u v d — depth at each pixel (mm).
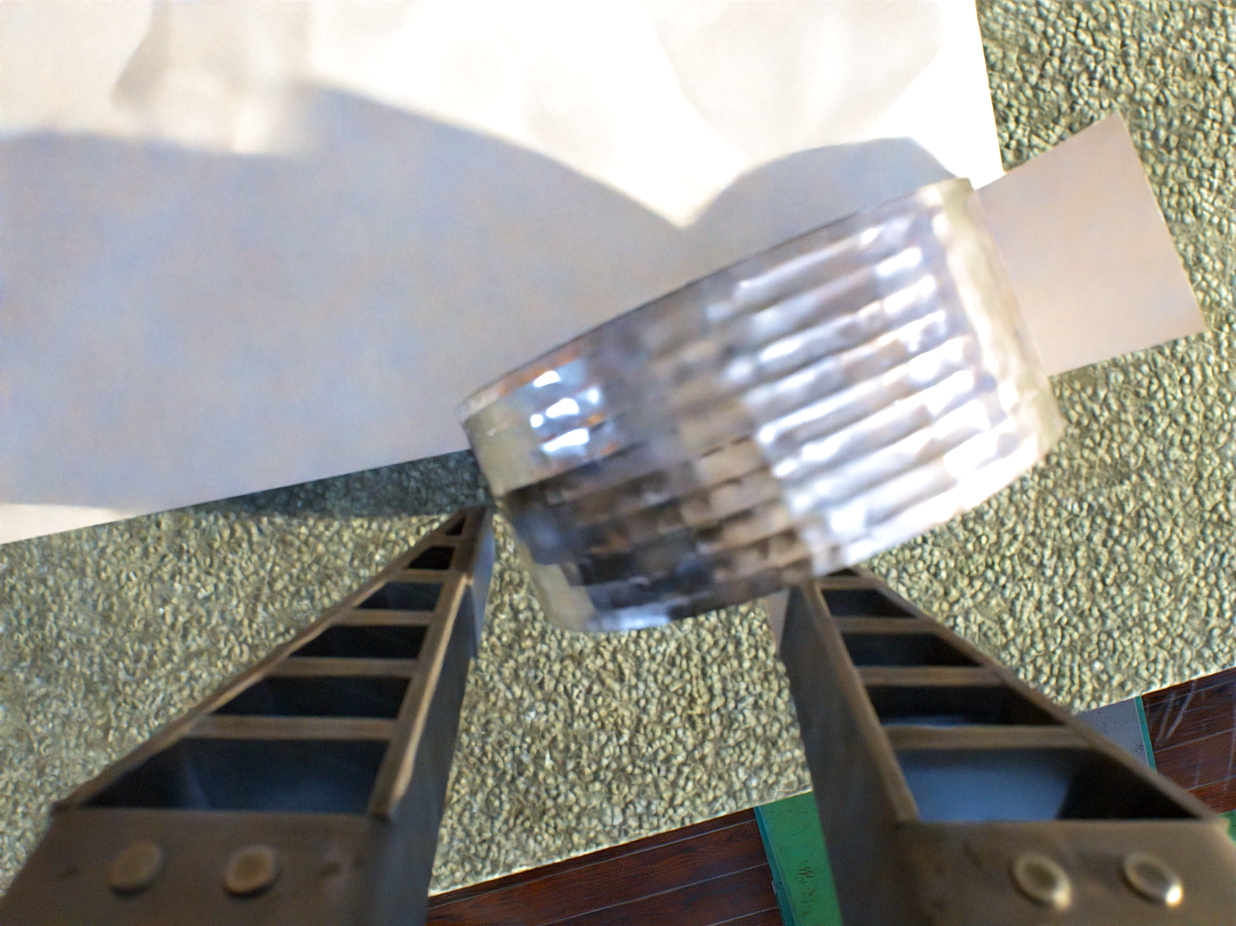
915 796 86
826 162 180
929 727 84
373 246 185
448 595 106
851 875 85
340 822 71
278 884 66
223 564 194
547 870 1110
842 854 88
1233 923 64
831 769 93
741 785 196
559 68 180
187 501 192
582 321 185
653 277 184
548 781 197
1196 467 186
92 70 183
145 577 195
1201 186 179
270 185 184
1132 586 189
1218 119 178
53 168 185
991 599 190
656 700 195
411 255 185
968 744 82
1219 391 184
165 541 194
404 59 181
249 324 188
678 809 197
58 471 192
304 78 182
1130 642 190
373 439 189
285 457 190
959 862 69
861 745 83
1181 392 184
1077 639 190
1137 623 189
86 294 188
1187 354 183
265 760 83
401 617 101
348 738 82
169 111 183
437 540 119
